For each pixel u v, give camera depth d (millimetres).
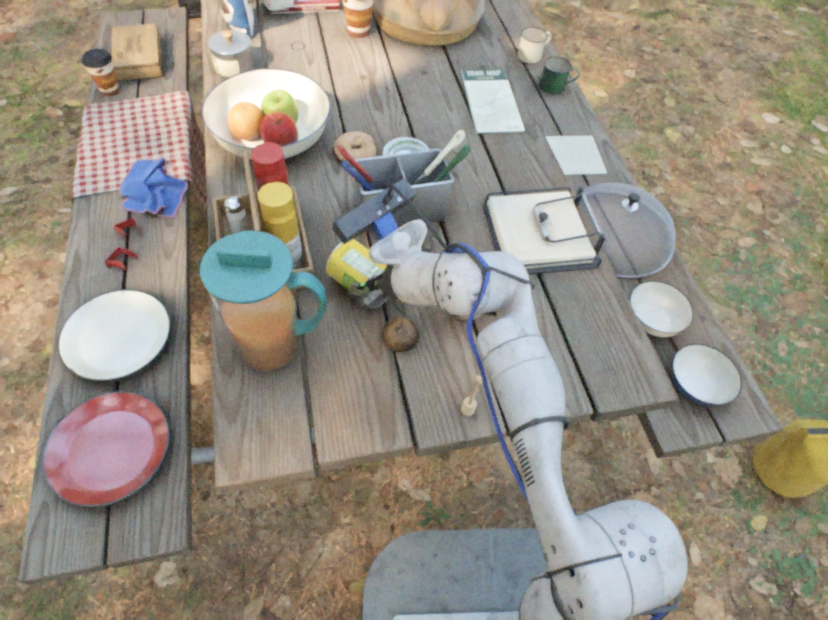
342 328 968
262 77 1242
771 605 1451
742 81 2708
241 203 996
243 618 1376
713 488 1612
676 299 1386
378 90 1330
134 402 1183
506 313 665
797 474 1507
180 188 1546
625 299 1031
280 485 1555
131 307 1324
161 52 1875
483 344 621
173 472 1128
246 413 875
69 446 1137
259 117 1169
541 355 596
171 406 1204
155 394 1217
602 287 1044
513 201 1117
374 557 1466
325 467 856
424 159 1081
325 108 1208
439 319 988
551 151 1242
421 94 1330
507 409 590
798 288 2028
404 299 804
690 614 1429
